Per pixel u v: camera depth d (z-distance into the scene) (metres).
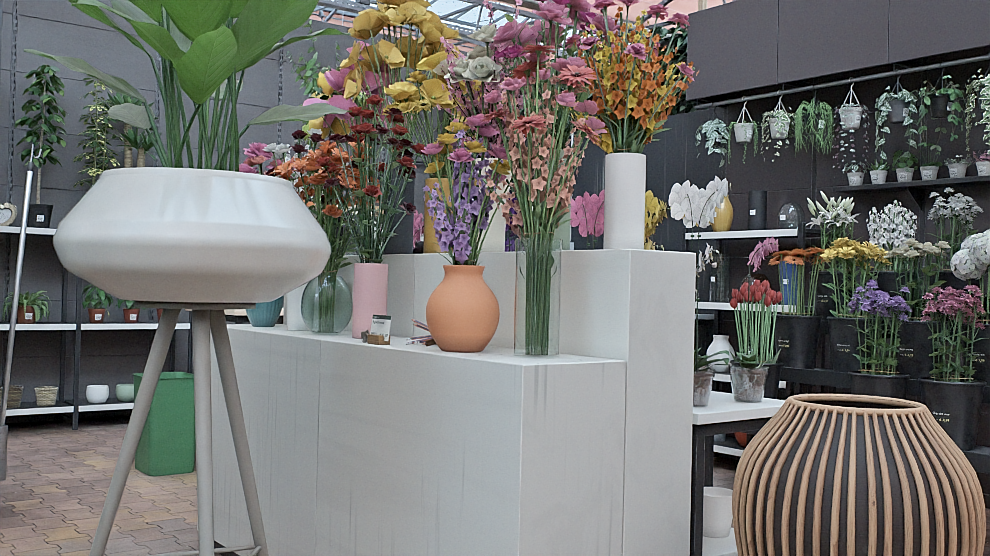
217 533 3.585
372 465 2.700
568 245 2.801
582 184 7.225
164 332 2.207
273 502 3.207
